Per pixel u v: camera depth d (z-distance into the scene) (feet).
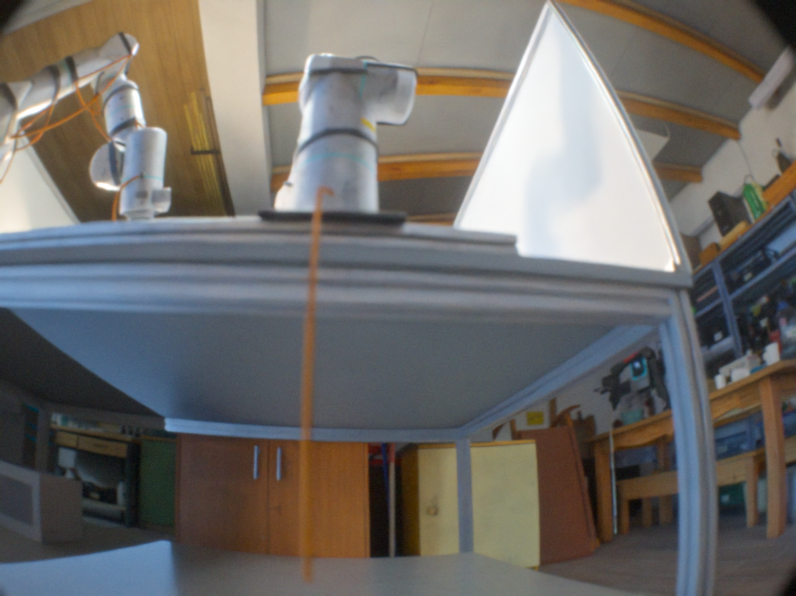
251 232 1.746
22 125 6.279
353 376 3.149
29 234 1.588
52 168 7.830
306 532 1.137
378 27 5.677
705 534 1.411
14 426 7.018
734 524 5.412
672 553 5.092
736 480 5.356
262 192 8.162
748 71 6.149
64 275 1.536
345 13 5.307
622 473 11.988
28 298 1.510
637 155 2.221
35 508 2.506
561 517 7.429
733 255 8.935
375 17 5.481
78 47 5.075
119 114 2.924
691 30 5.601
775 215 7.158
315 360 2.795
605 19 5.736
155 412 4.823
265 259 1.640
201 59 6.128
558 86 3.252
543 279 1.793
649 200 2.237
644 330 2.080
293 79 6.196
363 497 5.556
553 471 8.135
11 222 4.040
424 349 2.627
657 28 5.428
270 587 2.892
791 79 5.944
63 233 1.614
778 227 7.582
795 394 4.811
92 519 9.447
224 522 5.131
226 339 2.432
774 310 7.329
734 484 7.886
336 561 4.480
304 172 1.998
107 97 2.904
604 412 15.116
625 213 2.503
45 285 1.501
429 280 1.722
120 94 2.927
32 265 1.529
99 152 2.631
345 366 2.921
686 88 7.448
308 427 1.260
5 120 1.961
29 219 4.482
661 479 7.516
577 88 2.941
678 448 1.702
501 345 2.597
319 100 2.184
